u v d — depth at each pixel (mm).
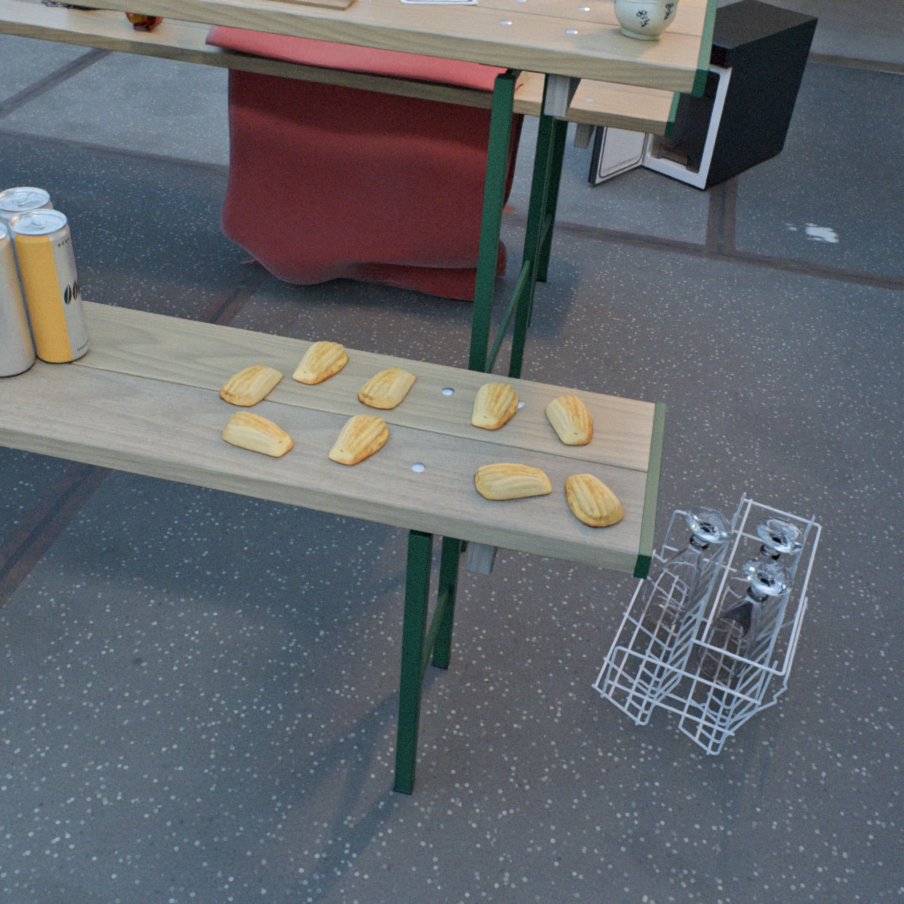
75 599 1484
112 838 1199
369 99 2011
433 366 1165
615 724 1373
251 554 1579
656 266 2407
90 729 1314
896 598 1594
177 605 1488
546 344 2108
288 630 1464
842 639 1520
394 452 1038
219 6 1185
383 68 1875
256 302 2164
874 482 1819
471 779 1292
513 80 1170
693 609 1449
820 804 1297
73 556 1551
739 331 2199
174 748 1300
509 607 1527
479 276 1323
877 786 1323
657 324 2199
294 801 1252
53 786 1247
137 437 1030
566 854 1221
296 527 1633
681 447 1863
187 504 1658
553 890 1184
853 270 2456
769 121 2848
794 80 2843
